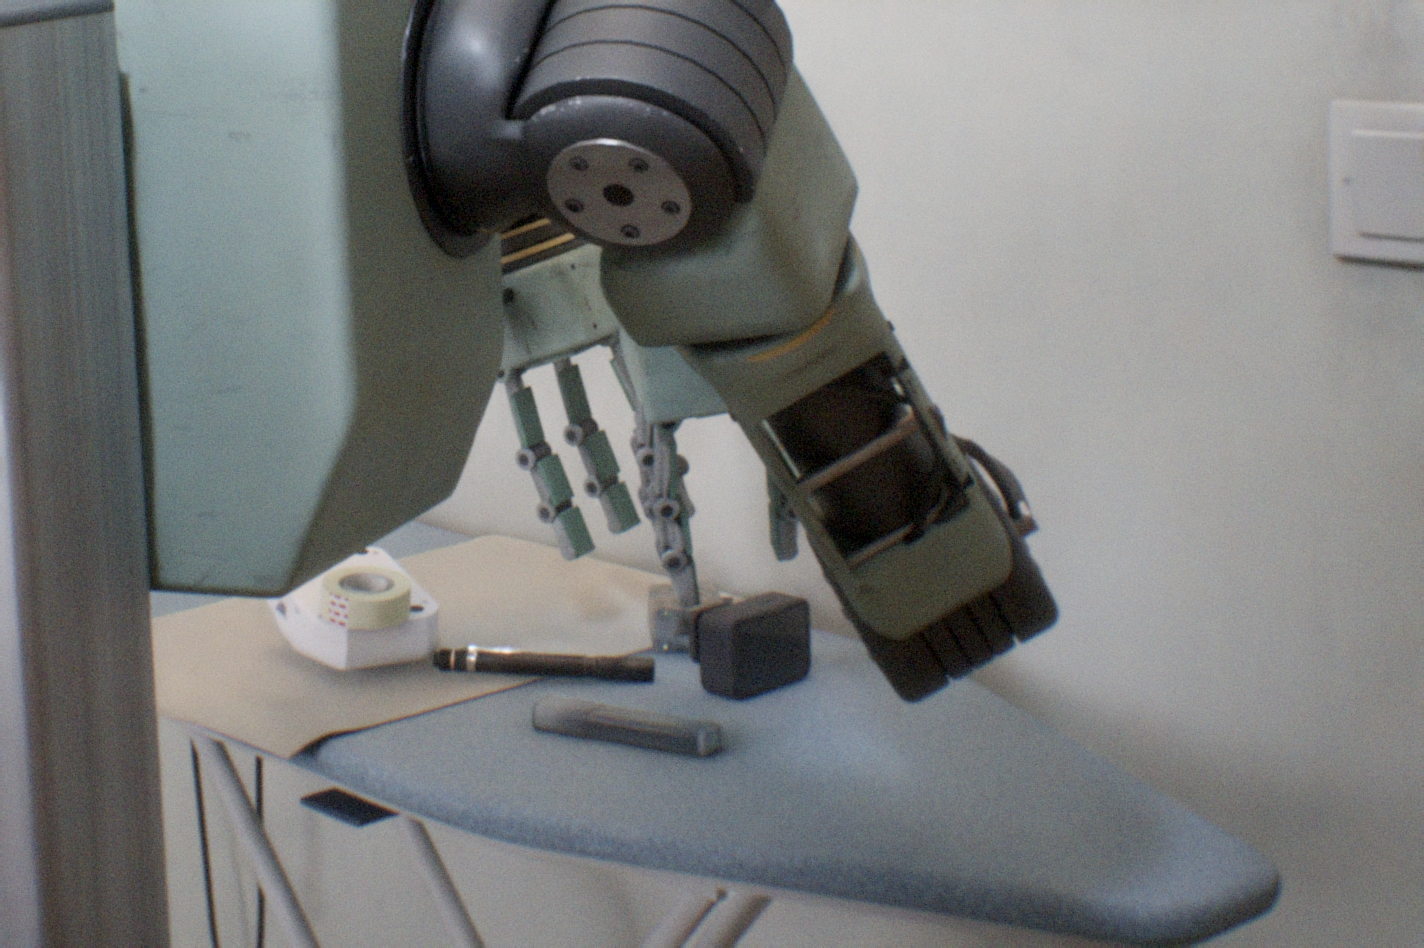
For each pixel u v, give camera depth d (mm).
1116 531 1721
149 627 1088
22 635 1010
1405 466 1558
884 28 1825
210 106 1074
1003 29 1748
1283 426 1618
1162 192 1666
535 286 1780
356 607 1741
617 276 1148
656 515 1620
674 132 1076
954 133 1788
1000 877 1410
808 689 1725
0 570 1010
